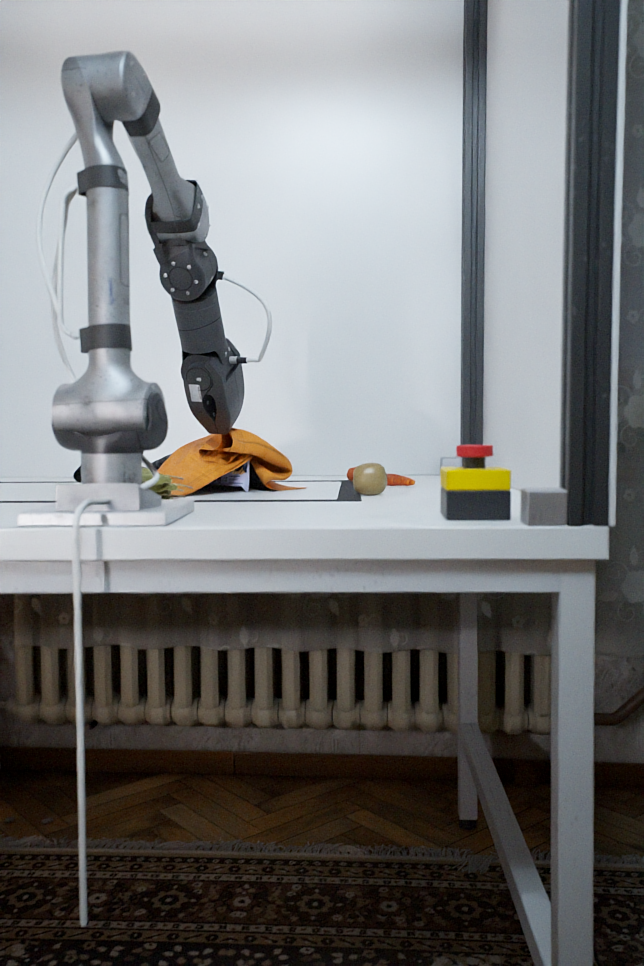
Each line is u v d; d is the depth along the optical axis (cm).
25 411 176.9
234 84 170.9
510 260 139.6
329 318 173.4
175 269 115.6
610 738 195.3
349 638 189.4
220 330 123.1
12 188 173.9
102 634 192.1
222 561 88.4
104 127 94.4
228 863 160.9
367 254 172.2
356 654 199.0
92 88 91.7
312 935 138.4
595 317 84.9
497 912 144.6
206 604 188.4
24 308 175.4
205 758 203.1
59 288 95.2
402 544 86.6
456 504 91.7
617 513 177.8
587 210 83.7
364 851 165.2
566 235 86.4
